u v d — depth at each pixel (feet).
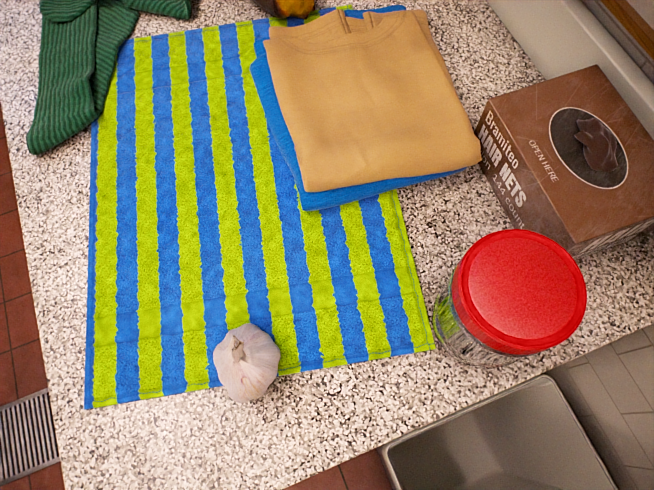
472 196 1.525
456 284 1.051
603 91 1.361
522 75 1.698
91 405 1.320
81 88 1.679
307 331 1.371
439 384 1.311
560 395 2.449
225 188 1.563
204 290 1.433
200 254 1.478
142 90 1.736
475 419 3.869
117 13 1.887
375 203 1.517
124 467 1.269
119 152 1.637
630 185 1.244
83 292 1.463
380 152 1.405
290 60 1.620
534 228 1.356
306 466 1.249
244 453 1.268
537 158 1.288
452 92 1.510
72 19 1.862
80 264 1.499
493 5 1.805
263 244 1.481
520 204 1.388
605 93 1.358
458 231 1.482
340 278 1.427
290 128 1.513
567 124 1.324
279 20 1.835
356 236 1.476
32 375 4.310
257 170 1.584
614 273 1.407
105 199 1.569
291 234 1.489
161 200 1.558
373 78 1.572
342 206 1.518
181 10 1.850
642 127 1.309
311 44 1.703
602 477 2.335
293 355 1.347
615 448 2.292
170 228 1.517
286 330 1.375
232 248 1.481
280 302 1.407
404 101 1.534
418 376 1.322
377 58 1.631
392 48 1.647
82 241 1.530
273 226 1.503
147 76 1.760
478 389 1.302
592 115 1.332
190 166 1.602
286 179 1.565
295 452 1.263
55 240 1.535
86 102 1.669
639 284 1.391
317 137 1.471
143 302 1.427
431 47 1.611
